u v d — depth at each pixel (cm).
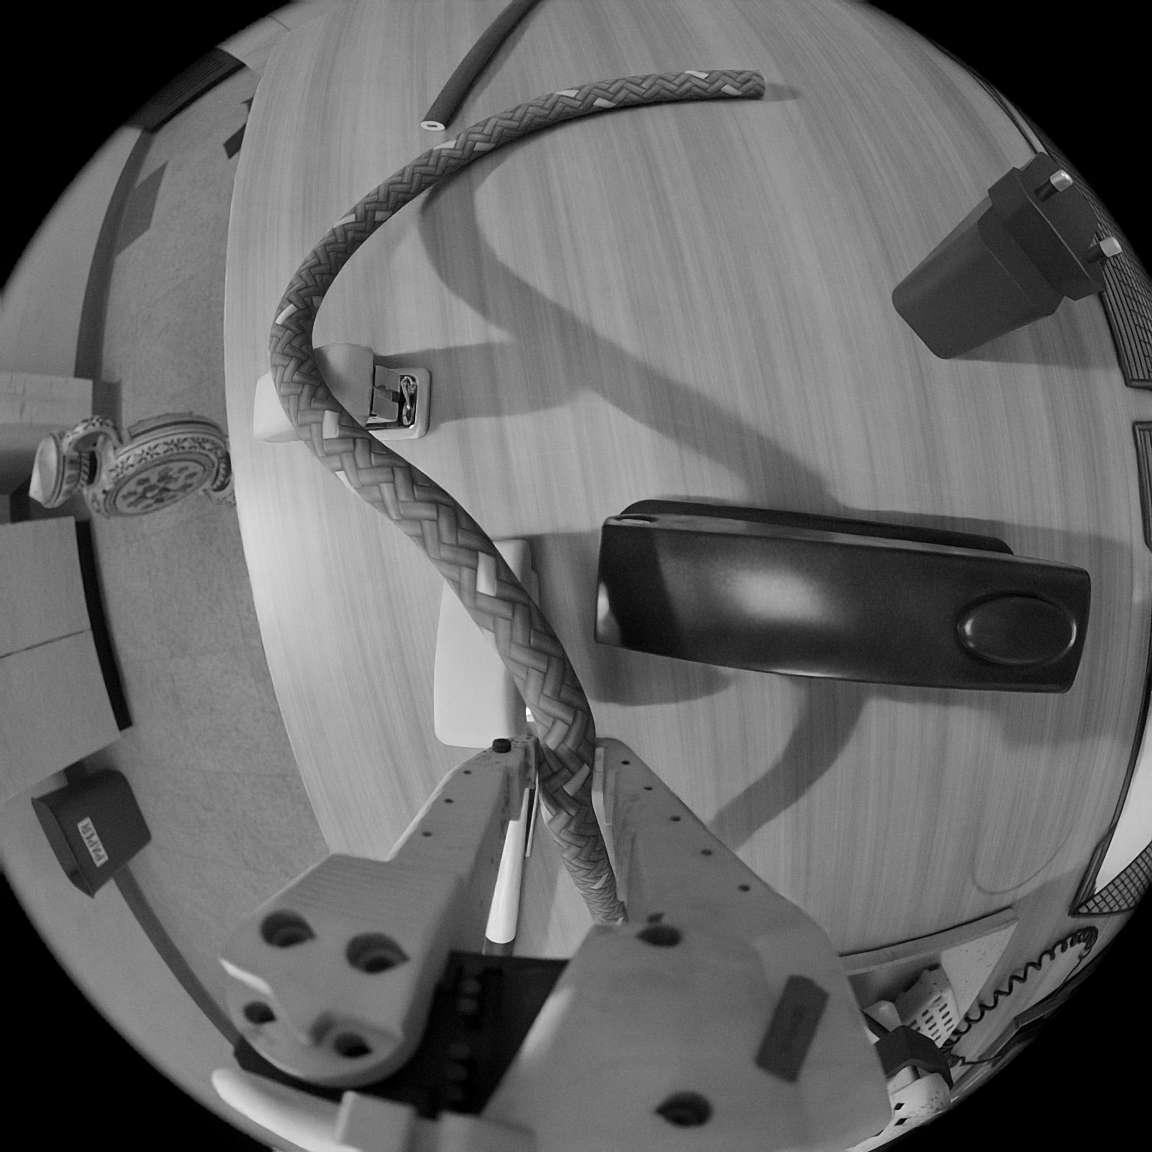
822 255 13.7
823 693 15.7
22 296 57.0
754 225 13.8
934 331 12.7
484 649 13.1
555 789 10.7
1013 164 11.4
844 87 12.2
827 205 13.4
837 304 13.9
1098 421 12.9
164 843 117.8
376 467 9.9
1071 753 14.7
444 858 7.1
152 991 104.4
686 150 13.6
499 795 9.0
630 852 8.0
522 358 15.3
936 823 15.8
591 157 14.0
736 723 16.1
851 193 13.2
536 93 13.7
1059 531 13.8
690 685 16.1
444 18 13.2
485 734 12.7
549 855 17.6
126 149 74.0
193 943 126.4
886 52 11.1
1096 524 13.5
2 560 67.6
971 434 13.9
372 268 15.4
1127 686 14.0
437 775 17.6
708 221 14.0
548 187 14.4
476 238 14.9
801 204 13.5
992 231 8.0
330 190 15.0
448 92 13.3
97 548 105.1
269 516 17.0
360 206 12.9
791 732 16.0
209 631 102.6
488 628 10.1
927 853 16.0
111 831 101.6
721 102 13.1
